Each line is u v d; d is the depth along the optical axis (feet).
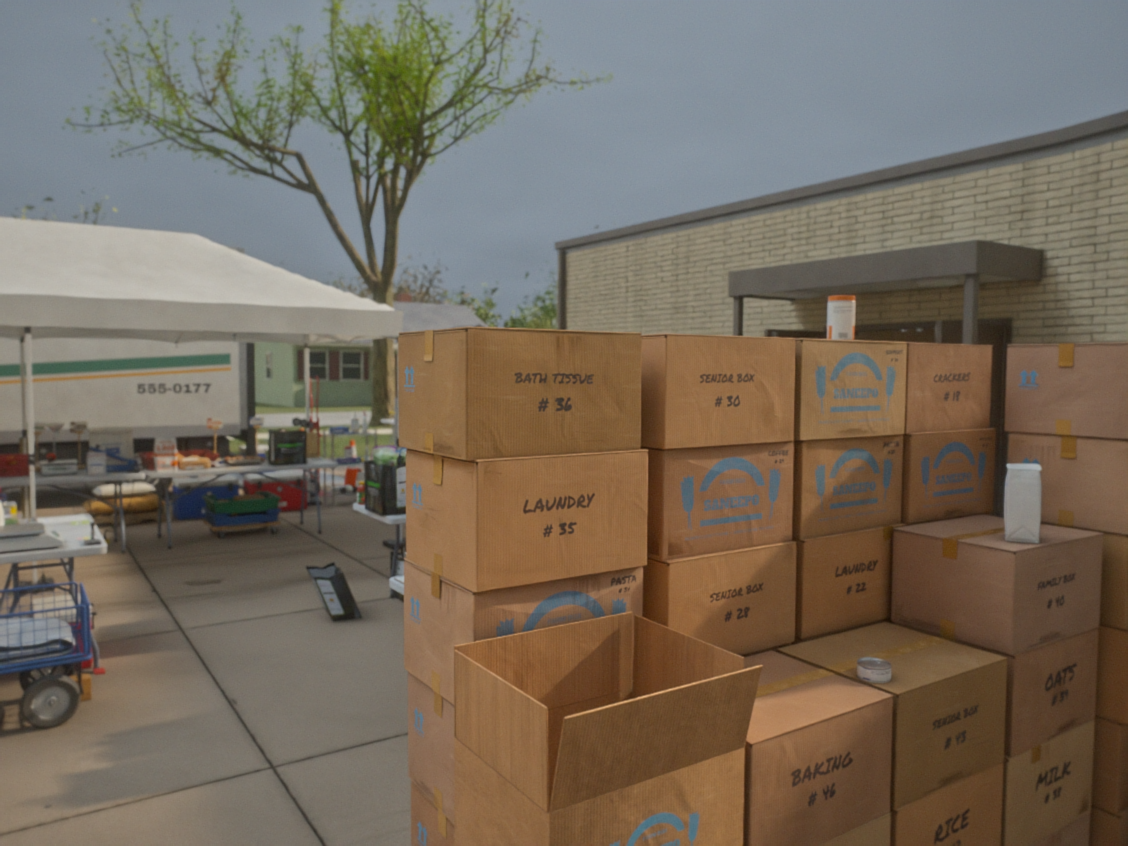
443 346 6.614
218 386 36.519
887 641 8.405
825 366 8.461
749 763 6.106
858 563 8.877
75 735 13.019
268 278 26.338
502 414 6.474
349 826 10.481
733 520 7.889
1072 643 8.631
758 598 8.061
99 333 30.659
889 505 9.223
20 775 11.737
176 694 14.671
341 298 26.227
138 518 30.445
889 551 9.155
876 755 6.912
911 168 25.364
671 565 7.426
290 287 26.082
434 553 6.971
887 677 7.290
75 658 13.338
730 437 7.779
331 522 31.061
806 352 8.306
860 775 6.807
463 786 6.143
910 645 8.285
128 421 34.668
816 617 8.561
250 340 33.573
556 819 5.176
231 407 36.856
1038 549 8.185
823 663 7.765
